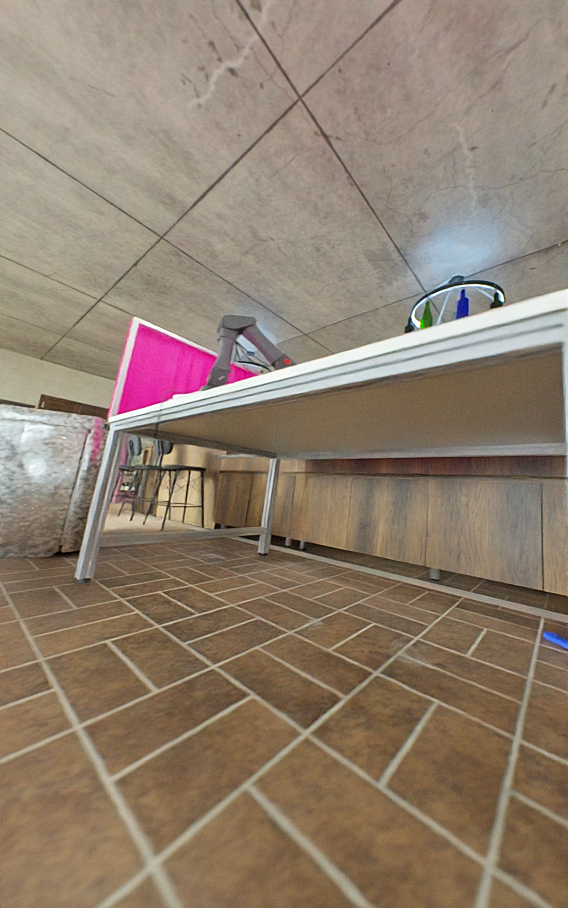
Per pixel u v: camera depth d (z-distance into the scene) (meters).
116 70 1.297
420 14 1.089
